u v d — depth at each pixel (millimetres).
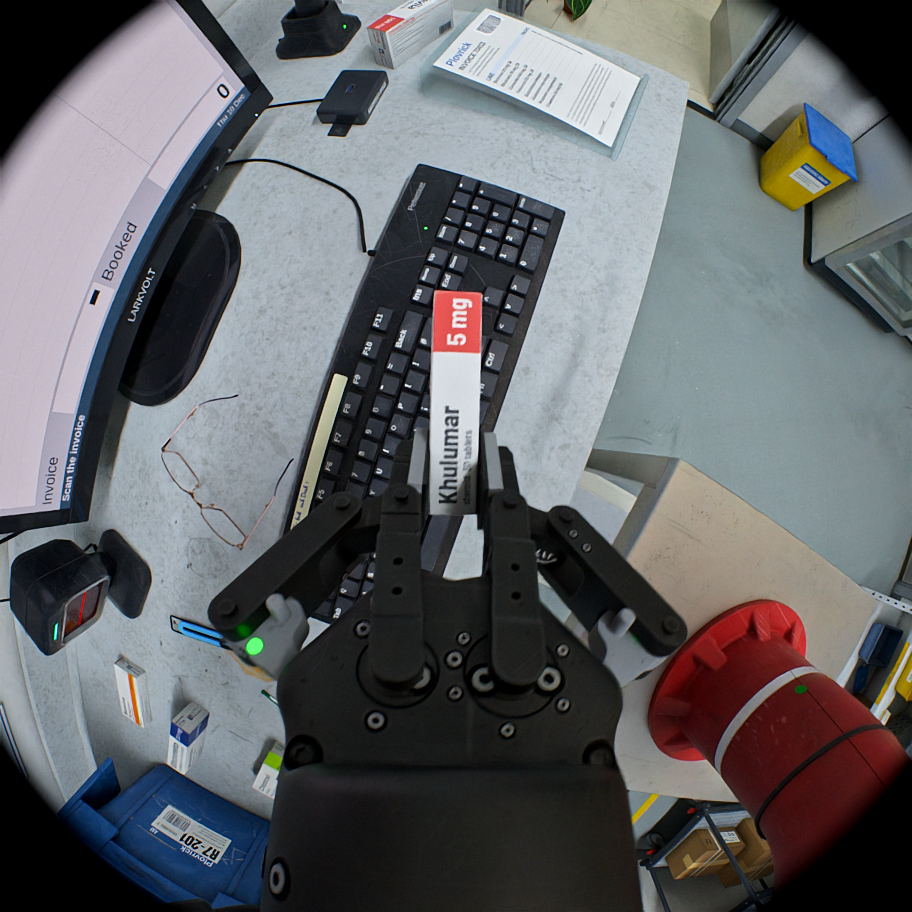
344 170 334
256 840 321
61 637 234
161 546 356
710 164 1168
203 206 339
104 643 367
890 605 1086
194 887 200
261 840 327
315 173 335
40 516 224
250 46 309
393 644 76
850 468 1200
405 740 67
